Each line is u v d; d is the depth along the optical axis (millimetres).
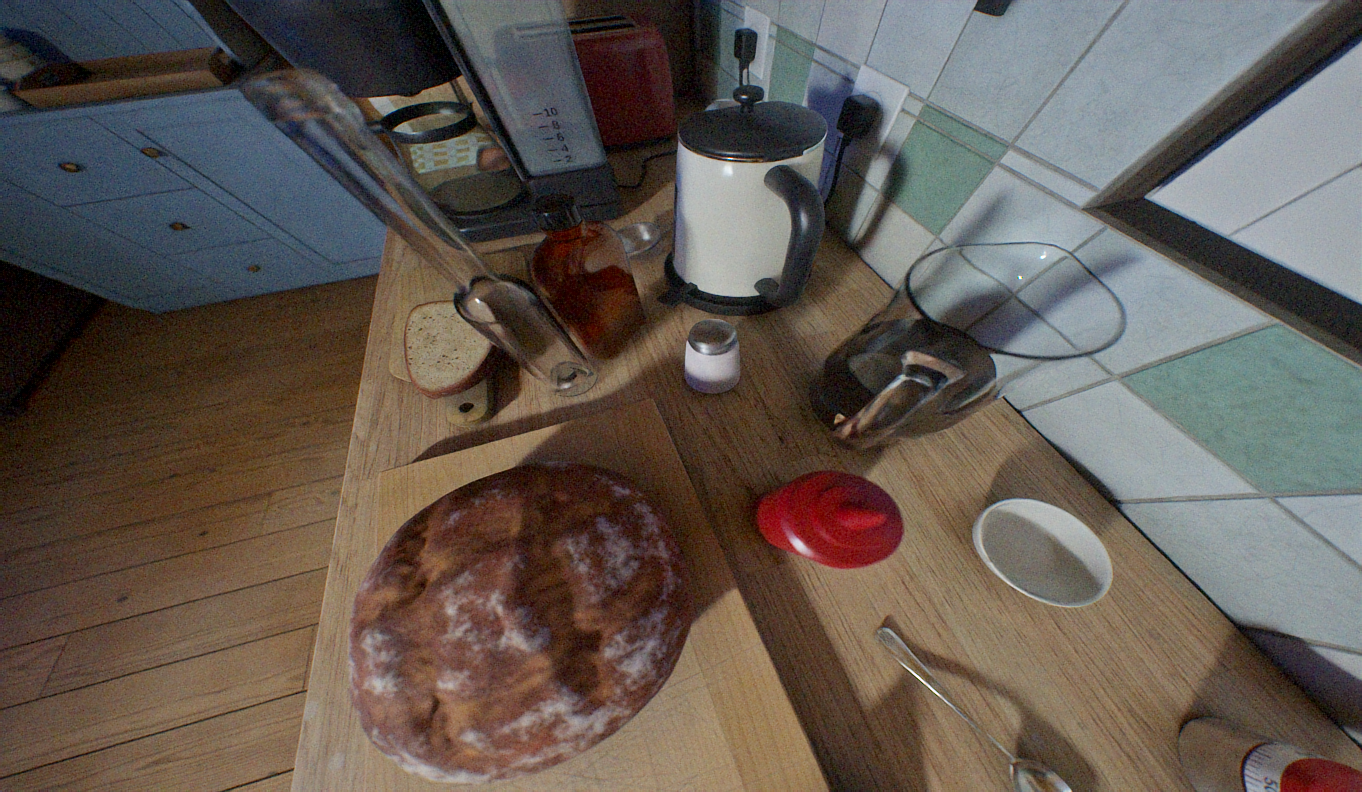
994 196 316
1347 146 170
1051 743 234
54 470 1281
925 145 359
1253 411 222
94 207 1258
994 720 241
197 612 1020
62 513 1193
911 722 242
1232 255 233
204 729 880
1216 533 259
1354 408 189
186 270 1540
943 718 242
